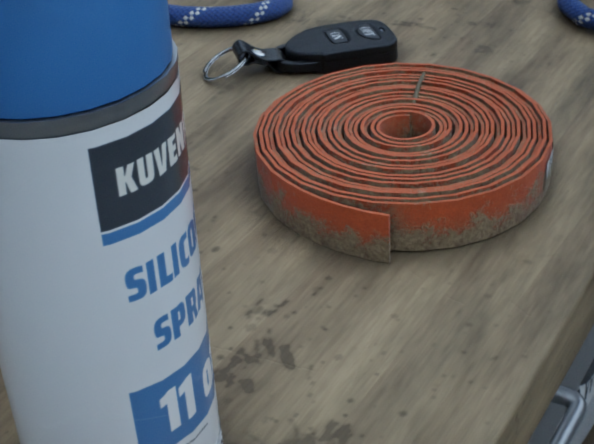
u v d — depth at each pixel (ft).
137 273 1.067
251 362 1.476
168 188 1.062
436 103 1.847
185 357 1.156
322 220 1.658
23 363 1.118
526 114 1.804
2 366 1.167
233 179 1.849
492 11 2.348
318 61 2.128
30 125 0.962
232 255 1.675
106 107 0.974
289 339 1.511
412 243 1.647
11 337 1.108
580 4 2.253
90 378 1.106
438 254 1.649
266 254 1.673
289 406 1.404
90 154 0.987
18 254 1.037
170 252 1.089
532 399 1.442
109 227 1.028
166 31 1.022
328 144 1.758
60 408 1.131
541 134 1.758
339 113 1.845
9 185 0.998
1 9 0.912
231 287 1.611
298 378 1.446
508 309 1.536
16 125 0.963
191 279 1.137
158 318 1.105
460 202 1.620
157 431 1.164
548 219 1.707
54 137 0.971
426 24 2.306
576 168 1.823
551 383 1.516
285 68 2.135
